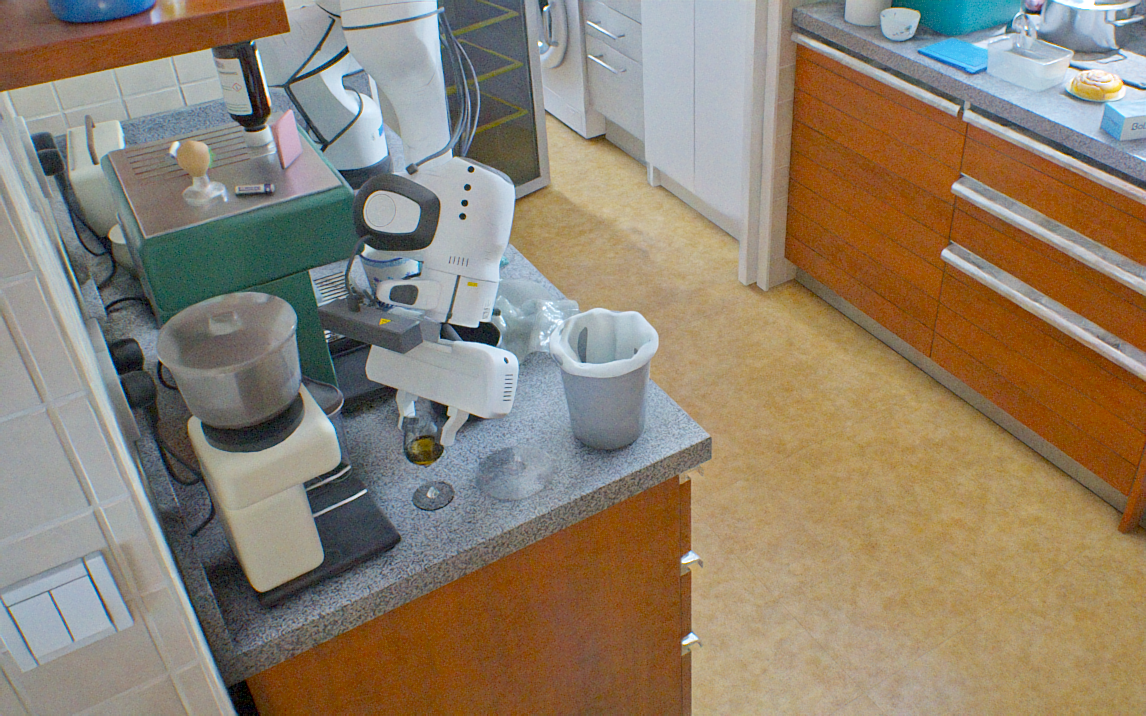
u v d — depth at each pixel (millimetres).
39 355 711
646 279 3219
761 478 2503
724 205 3306
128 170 1284
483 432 1361
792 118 2866
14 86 750
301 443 1058
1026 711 1981
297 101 1552
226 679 1092
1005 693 2014
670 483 1375
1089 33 2373
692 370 2847
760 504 2433
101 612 821
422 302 1172
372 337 1091
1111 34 2376
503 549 1233
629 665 1526
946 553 2303
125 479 792
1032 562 2279
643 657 1536
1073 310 2250
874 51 2478
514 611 1323
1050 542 2325
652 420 1376
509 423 1375
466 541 1207
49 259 831
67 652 824
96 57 770
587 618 1415
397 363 1227
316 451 1071
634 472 1299
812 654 2093
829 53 2616
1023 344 2408
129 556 824
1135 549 2305
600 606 1418
